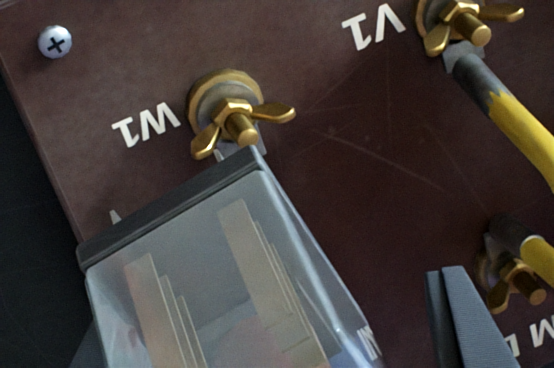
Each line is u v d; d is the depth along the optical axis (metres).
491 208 0.399
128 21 0.332
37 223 0.377
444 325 0.134
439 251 0.400
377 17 0.355
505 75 0.378
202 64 0.344
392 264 0.396
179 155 0.354
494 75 0.358
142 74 0.340
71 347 0.401
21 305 0.388
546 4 0.372
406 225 0.391
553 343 0.435
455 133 0.382
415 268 0.400
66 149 0.342
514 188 0.399
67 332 0.398
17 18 0.321
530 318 0.426
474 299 0.136
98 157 0.347
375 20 0.355
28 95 0.332
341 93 0.363
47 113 0.336
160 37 0.337
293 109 0.338
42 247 0.381
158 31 0.336
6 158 0.364
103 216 0.355
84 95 0.337
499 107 0.346
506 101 0.346
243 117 0.339
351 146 0.372
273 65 0.351
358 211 0.383
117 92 0.340
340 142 0.370
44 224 0.378
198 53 0.342
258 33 0.345
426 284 0.141
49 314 0.393
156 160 0.353
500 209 0.401
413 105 0.372
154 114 0.346
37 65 0.329
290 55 0.352
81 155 0.345
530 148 0.333
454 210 0.395
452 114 0.378
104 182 0.351
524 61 0.378
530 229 0.382
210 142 0.335
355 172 0.376
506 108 0.344
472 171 0.390
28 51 0.326
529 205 0.404
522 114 0.341
